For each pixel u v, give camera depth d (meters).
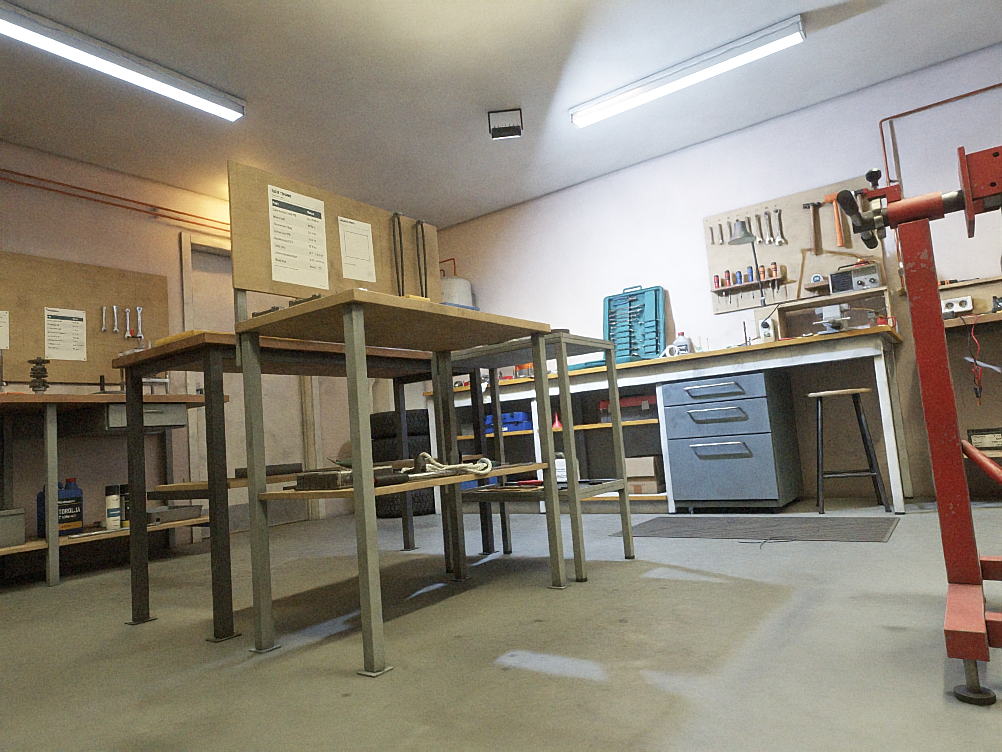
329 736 1.183
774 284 4.086
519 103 3.686
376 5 2.773
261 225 1.929
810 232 3.945
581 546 2.247
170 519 3.627
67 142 3.706
